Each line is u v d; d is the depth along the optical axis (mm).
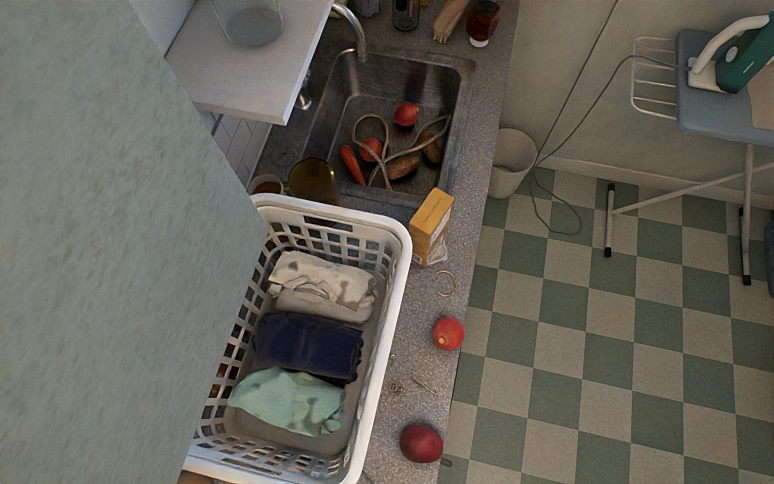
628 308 1987
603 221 2146
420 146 1375
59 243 254
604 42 1561
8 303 231
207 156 386
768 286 2010
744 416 1814
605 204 2180
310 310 995
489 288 2029
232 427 958
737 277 2033
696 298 1999
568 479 1737
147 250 332
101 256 288
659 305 1990
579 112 1881
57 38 227
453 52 1360
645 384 1865
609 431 1800
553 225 2142
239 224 474
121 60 271
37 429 266
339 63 1381
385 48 1366
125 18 267
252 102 749
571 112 1891
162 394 394
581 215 2160
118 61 269
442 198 947
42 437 271
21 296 237
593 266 2062
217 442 961
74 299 273
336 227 1147
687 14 1408
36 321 250
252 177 1206
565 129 1991
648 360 1901
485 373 1890
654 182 2170
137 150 300
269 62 781
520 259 2080
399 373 1010
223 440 879
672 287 2020
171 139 333
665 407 1831
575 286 2028
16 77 211
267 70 774
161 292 361
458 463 1763
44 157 234
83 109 251
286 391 870
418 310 1063
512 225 2145
